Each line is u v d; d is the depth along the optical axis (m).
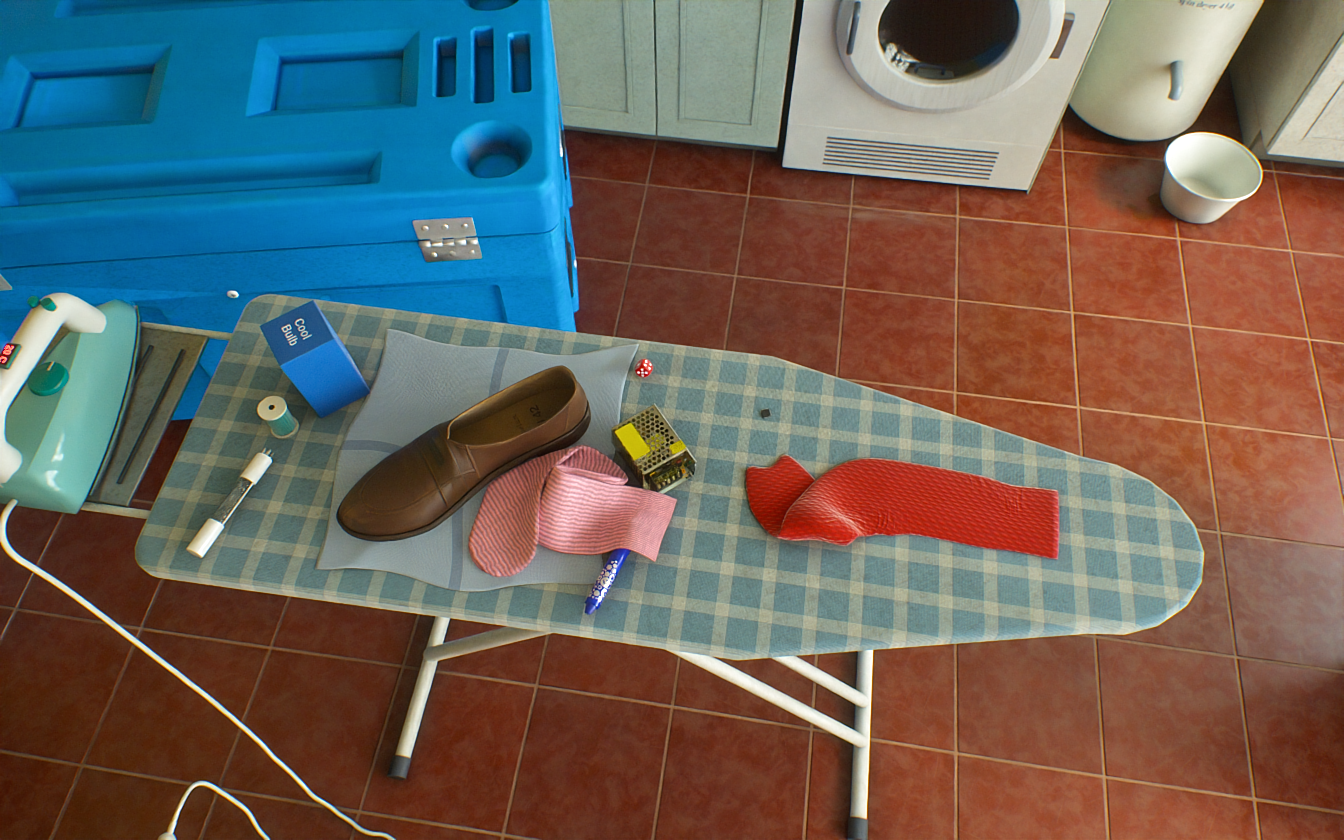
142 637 1.944
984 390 2.210
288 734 1.847
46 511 2.083
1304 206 2.471
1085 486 1.111
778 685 1.880
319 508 1.107
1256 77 2.551
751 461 1.131
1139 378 2.221
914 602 1.044
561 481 1.059
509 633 1.687
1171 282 2.356
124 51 1.694
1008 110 2.292
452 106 1.615
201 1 1.786
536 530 1.060
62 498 1.078
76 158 1.562
